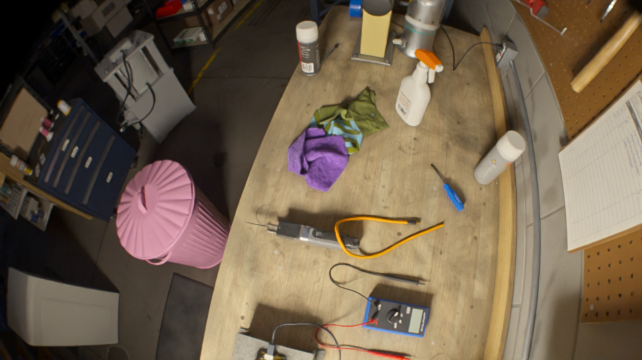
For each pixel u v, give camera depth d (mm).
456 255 693
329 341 635
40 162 807
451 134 791
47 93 2222
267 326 640
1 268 1428
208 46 2058
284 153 760
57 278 1483
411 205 726
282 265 680
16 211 821
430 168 756
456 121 806
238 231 700
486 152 779
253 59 2047
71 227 1620
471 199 735
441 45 920
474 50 927
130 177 1738
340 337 638
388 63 854
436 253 694
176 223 1001
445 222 716
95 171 1252
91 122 1090
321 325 645
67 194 1044
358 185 737
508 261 627
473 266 686
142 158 1781
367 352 627
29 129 750
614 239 275
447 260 690
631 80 196
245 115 1868
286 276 673
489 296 666
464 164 764
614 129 263
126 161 1560
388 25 711
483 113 823
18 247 1532
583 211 355
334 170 743
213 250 1412
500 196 732
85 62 2367
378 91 828
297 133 778
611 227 279
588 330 314
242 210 715
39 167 798
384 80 844
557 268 449
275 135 776
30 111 696
